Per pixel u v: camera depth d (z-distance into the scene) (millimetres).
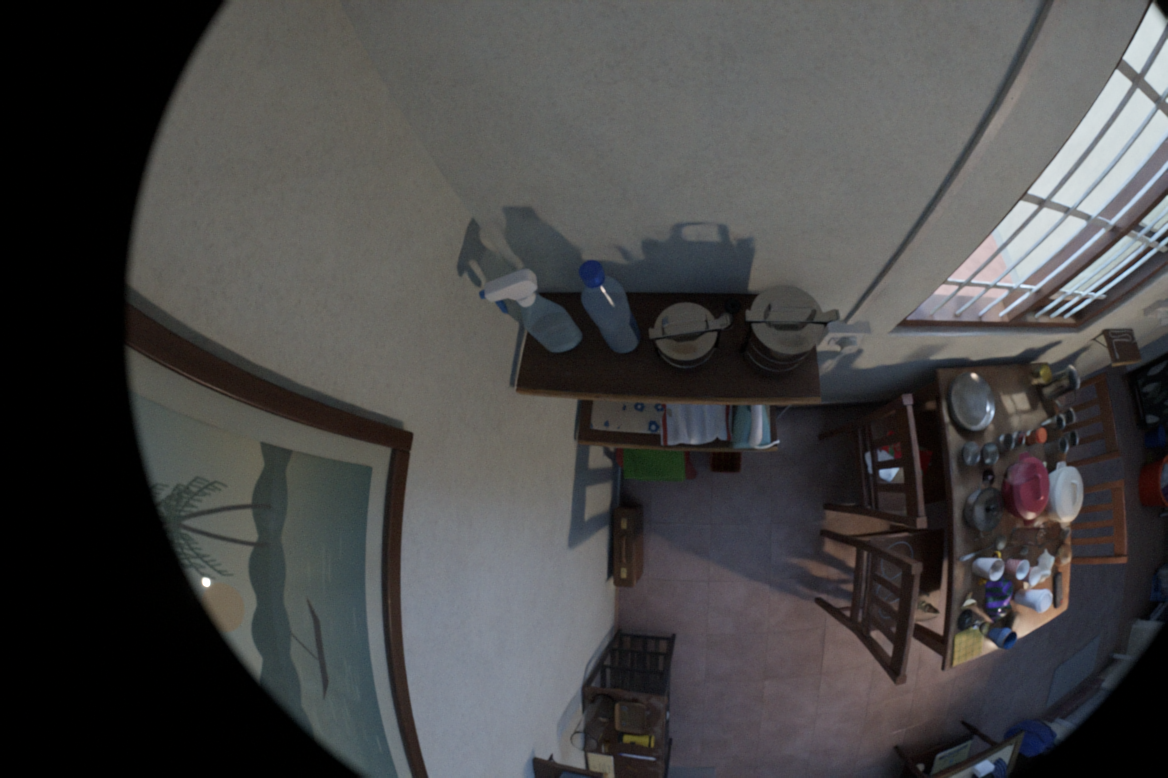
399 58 253
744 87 335
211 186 97
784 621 1338
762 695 1137
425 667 263
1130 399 1580
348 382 282
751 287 731
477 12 232
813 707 1067
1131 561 936
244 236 143
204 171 85
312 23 138
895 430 1332
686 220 550
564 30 269
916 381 1414
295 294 211
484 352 587
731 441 1016
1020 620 647
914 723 888
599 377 680
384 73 263
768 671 1207
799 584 1426
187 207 76
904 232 534
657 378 677
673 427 1035
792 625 1324
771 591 1420
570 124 382
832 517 1571
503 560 564
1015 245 2198
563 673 695
